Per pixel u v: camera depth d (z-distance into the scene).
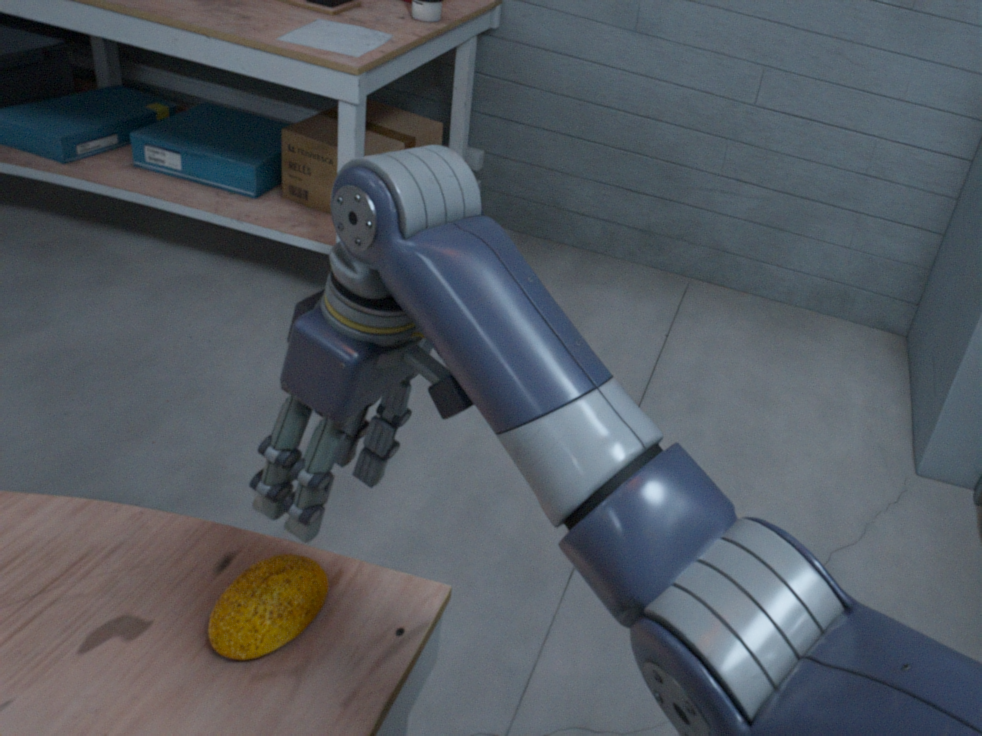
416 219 0.468
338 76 1.760
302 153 2.154
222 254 2.304
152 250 2.257
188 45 1.782
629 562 0.399
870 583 1.797
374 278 0.490
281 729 0.608
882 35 2.293
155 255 2.241
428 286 0.453
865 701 0.321
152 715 0.611
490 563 1.642
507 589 1.601
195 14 1.805
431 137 2.334
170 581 0.681
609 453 0.424
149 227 2.341
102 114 2.261
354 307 0.497
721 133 2.479
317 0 1.984
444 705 1.396
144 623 0.655
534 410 0.432
